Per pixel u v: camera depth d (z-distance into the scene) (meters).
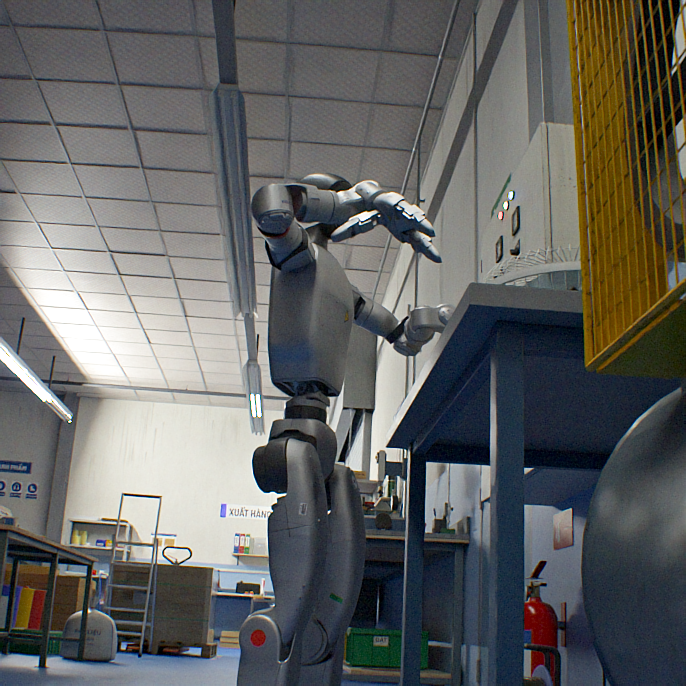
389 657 4.524
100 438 14.531
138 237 8.472
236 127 5.234
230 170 5.824
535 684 2.365
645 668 0.818
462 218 5.137
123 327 11.107
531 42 3.362
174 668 6.644
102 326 11.095
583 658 2.545
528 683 2.367
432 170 6.530
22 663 5.698
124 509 14.203
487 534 3.932
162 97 6.156
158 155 6.949
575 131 0.996
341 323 1.776
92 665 6.185
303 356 1.707
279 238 1.603
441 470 5.253
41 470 14.297
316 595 1.526
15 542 5.506
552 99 3.156
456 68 5.657
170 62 5.754
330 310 1.737
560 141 2.521
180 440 14.616
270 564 1.527
